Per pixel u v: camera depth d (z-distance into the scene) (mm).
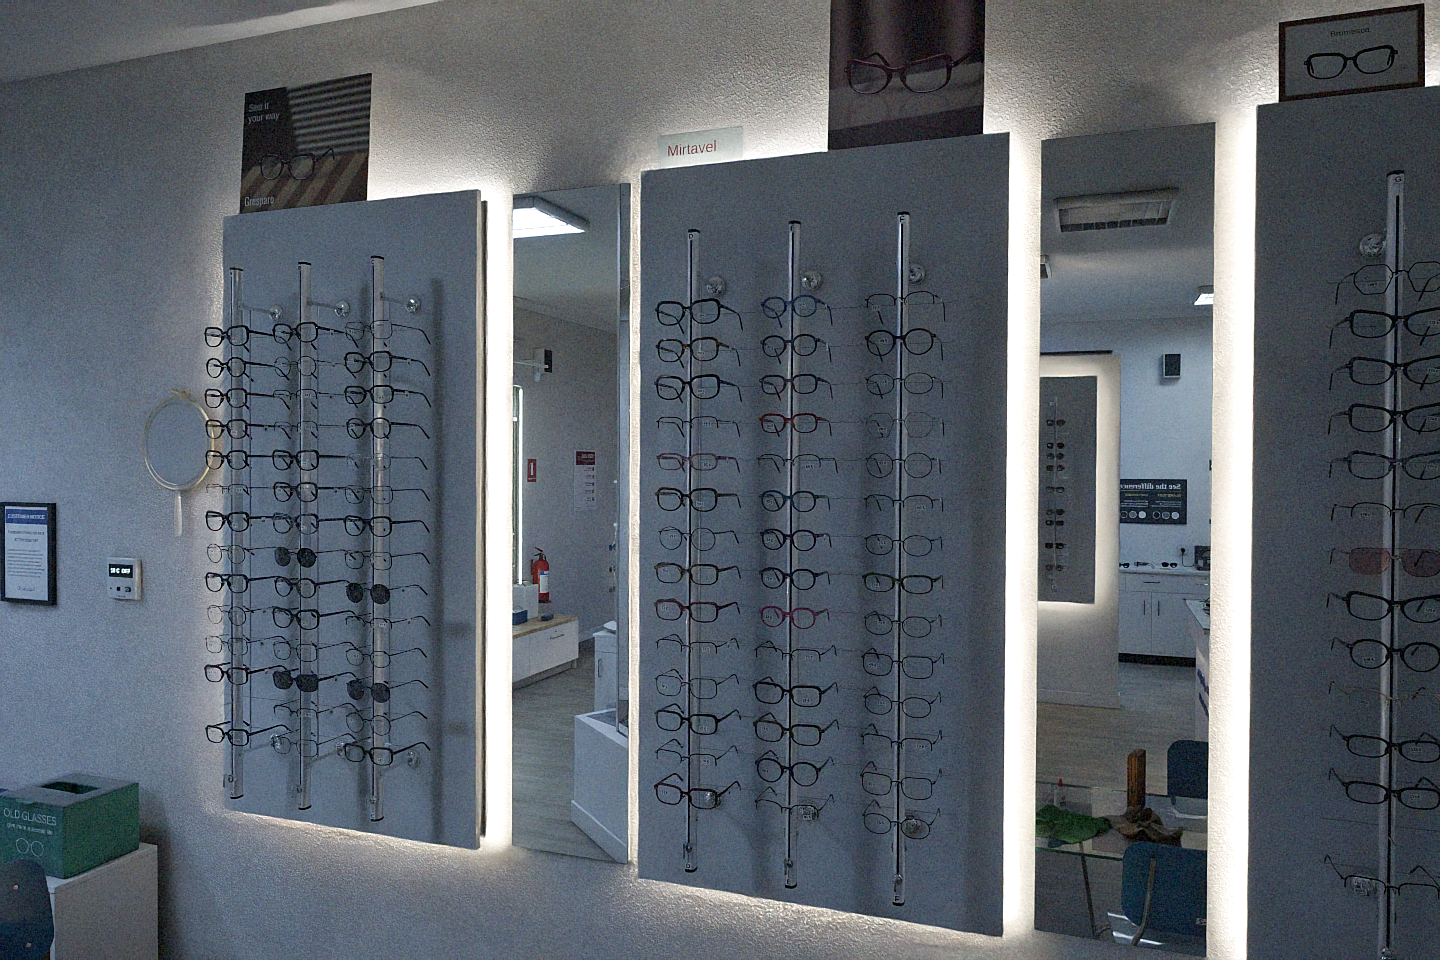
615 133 2327
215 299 2762
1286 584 1773
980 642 1960
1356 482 1734
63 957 2566
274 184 2583
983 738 1959
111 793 2710
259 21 2614
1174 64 1910
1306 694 1764
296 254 2546
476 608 2370
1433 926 1701
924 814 2001
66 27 2656
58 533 2987
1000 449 1943
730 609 2142
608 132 2333
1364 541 1730
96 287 2922
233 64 2730
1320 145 1748
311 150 2545
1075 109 1973
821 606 2072
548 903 2410
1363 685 1733
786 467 2095
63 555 2981
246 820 2741
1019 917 2026
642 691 2217
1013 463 2021
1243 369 1874
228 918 2767
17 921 2379
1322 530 1752
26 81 3016
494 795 2461
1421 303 1698
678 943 2291
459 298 2375
